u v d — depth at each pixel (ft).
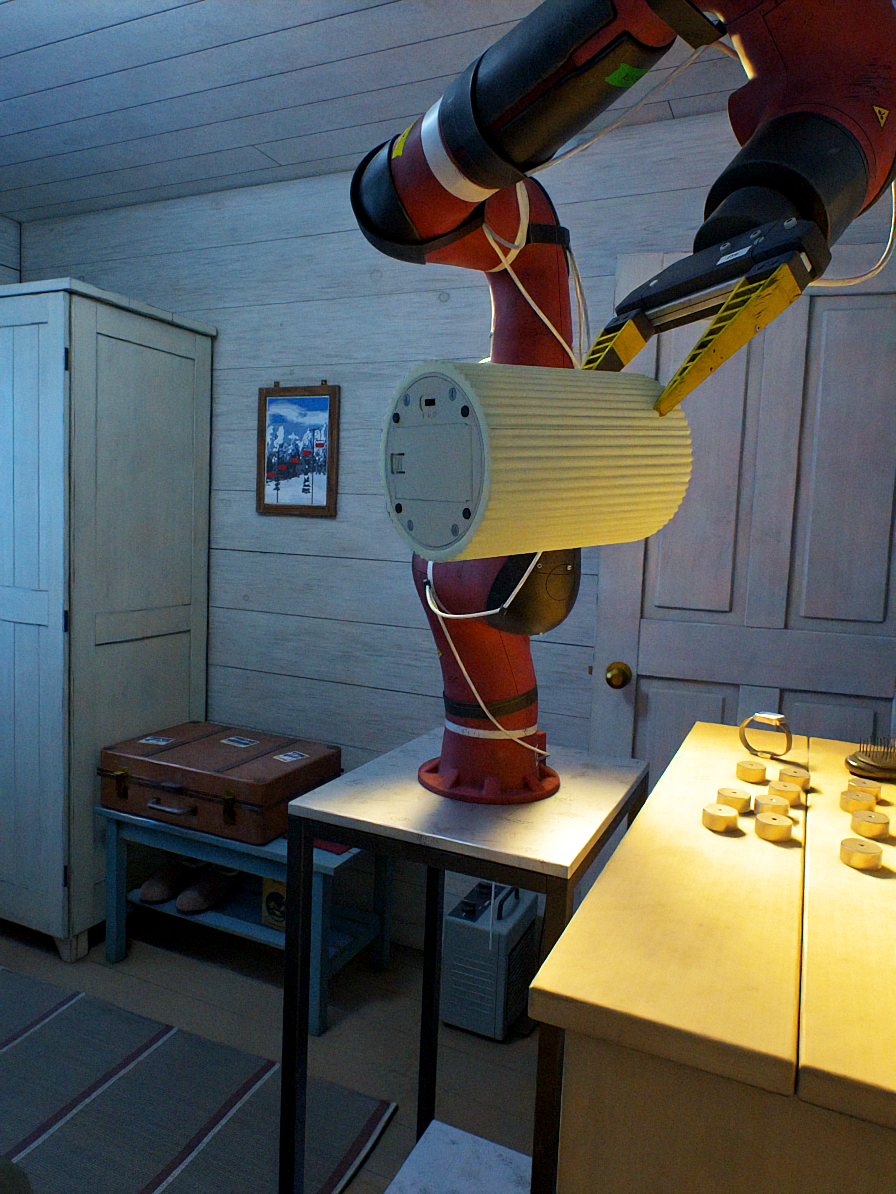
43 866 7.529
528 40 1.899
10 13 5.580
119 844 7.525
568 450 1.123
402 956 7.931
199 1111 5.751
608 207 6.888
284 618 8.531
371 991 7.328
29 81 6.478
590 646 7.231
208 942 8.035
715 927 1.855
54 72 6.325
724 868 2.179
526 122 2.015
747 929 1.852
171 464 8.262
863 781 2.834
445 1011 6.822
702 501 6.244
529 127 2.025
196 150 7.605
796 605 6.129
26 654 7.454
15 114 7.045
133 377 7.728
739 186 1.565
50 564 7.235
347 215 7.937
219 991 7.229
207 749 7.584
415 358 7.723
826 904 1.994
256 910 7.556
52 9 5.514
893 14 1.583
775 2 1.552
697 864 2.198
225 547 8.803
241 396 8.591
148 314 7.748
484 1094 6.080
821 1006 1.563
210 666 8.984
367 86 6.334
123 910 7.630
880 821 2.445
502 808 3.510
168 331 8.071
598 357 1.568
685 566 6.312
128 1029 6.616
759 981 1.641
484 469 1.062
